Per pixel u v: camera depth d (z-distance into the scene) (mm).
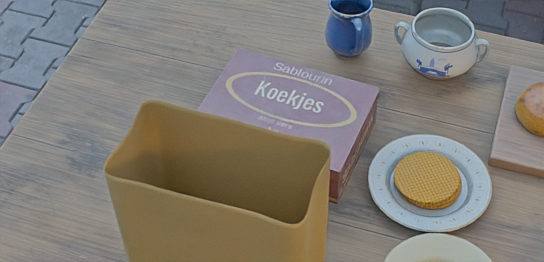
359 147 1082
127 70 1214
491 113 1150
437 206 1030
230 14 1293
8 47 2620
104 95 1182
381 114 1151
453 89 1181
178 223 855
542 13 2694
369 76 1200
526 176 1076
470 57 1146
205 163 946
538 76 1171
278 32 1264
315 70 1116
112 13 1299
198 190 986
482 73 1201
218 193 978
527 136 1097
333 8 1175
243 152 910
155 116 916
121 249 1010
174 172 982
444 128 1132
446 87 1183
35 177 1085
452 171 1050
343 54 1196
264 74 1112
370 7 1156
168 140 942
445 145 1094
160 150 958
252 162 917
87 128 1141
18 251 1009
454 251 938
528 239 1011
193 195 998
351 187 1068
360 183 1072
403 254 935
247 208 980
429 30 1222
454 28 1215
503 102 1139
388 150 1089
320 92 1089
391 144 1095
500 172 1081
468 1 2743
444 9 1183
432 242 945
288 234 799
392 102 1165
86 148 1117
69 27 2676
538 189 1062
